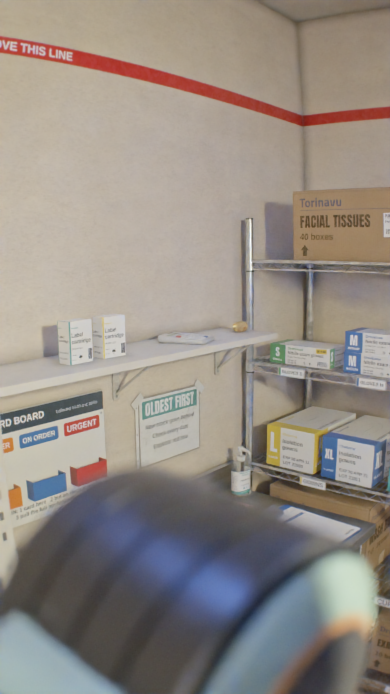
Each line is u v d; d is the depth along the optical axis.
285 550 0.096
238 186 2.092
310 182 2.409
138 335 1.799
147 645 0.087
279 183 2.286
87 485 0.122
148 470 0.130
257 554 0.095
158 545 0.102
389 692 1.877
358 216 1.822
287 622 0.087
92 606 0.097
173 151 1.829
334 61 2.229
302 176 2.410
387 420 2.167
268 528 0.104
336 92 2.253
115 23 1.582
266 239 2.251
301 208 1.963
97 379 1.695
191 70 1.848
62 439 1.607
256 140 2.149
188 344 1.720
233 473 2.093
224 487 2.164
